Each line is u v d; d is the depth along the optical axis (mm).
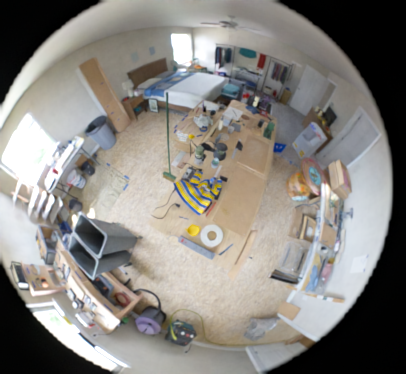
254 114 1410
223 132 1263
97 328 394
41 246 703
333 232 756
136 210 1834
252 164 1040
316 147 1624
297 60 1388
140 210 1831
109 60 1324
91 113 1860
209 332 924
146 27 1123
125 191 1976
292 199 1742
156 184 1998
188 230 871
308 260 1186
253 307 1074
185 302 1229
